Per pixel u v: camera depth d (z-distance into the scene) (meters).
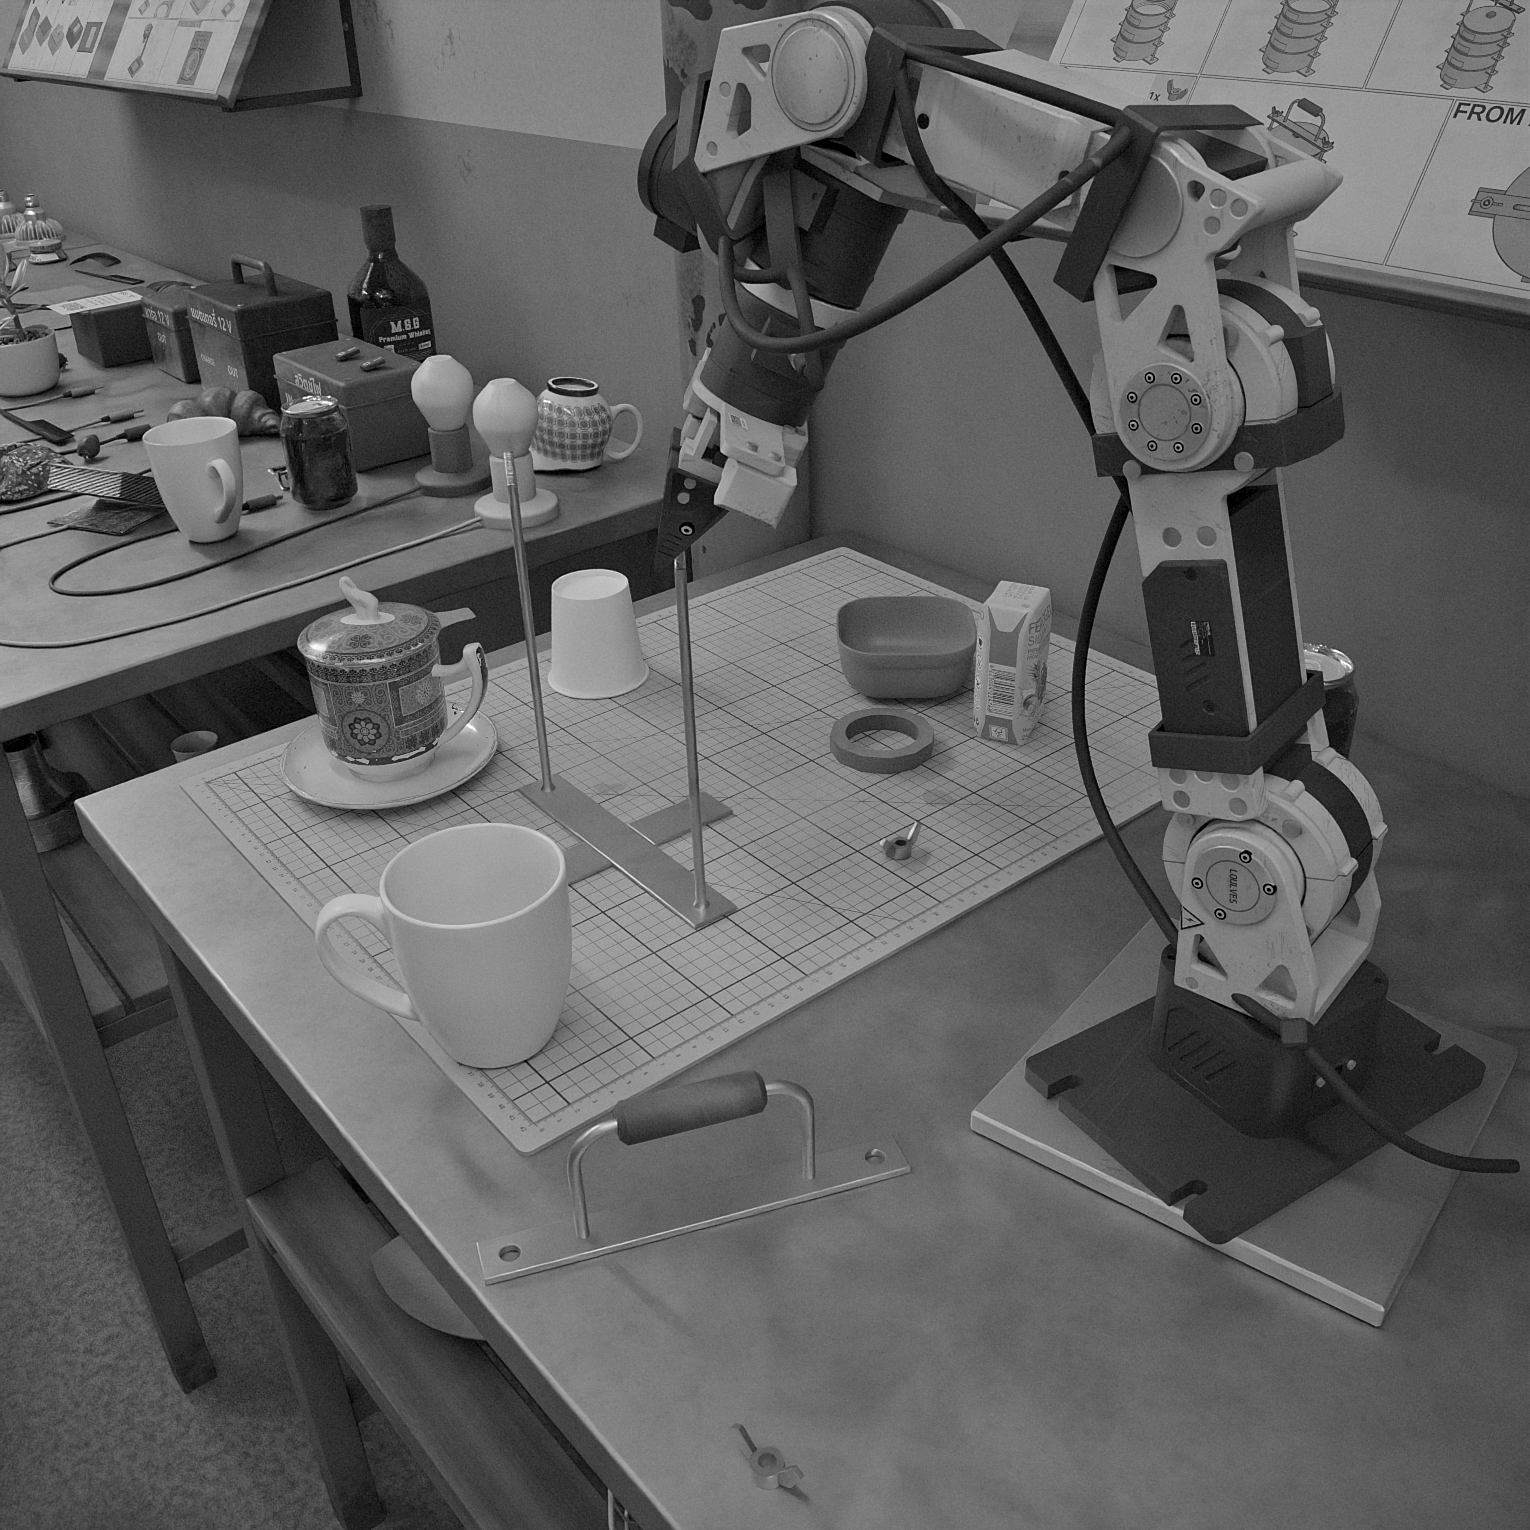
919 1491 0.534
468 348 1.840
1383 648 0.993
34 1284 1.626
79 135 2.746
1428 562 0.946
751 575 1.269
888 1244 0.636
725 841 0.908
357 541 1.370
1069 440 1.145
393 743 0.942
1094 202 0.528
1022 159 0.550
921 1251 0.632
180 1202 1.731
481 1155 0.689
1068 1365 0.579
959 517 1.269
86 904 1.468
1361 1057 0.661
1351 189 0.732
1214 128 0.530
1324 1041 0.635
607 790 0.965
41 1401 1.492
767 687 1.083
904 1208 0.653
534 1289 0.620
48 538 1.410
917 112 0.571
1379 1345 0.580
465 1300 0.634
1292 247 0.566
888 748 1.000
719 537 1.358
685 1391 0.575
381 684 0.919
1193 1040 0.666
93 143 2.698
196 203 2.391
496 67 1.579
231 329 1.678
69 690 1.135
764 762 0.989
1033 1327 0.595
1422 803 0.924
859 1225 0.646
